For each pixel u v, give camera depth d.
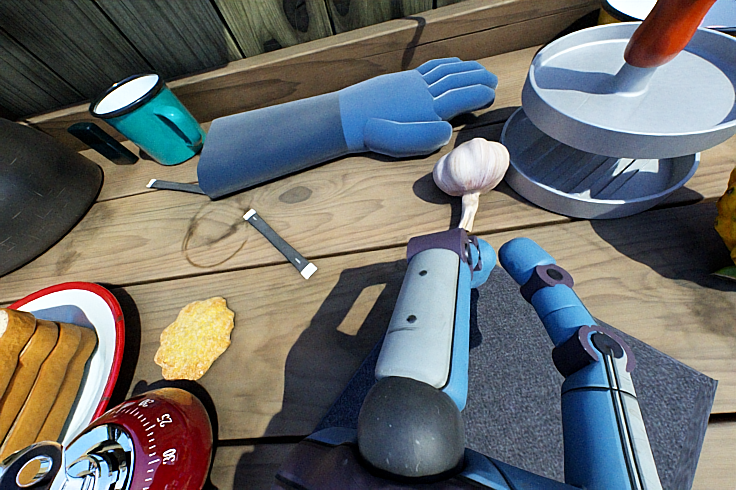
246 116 0.278
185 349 0.182
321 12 0.286
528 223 0.193
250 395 0.168
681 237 0.167
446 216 0.208
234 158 0.246
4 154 0.249
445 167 0.181
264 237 0.233
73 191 0.290
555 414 0.132
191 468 0.134
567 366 0.090
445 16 0.274
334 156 0.256
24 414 0.157
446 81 0.233
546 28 0.289
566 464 0.068
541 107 0.156
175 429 0.138
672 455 0.117
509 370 0.145
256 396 0.167
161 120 0.276
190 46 0.306
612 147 0.139
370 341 0.171
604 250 0.172
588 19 0.284
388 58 0.305
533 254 0.117
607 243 0.174
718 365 0.133
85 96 0.351
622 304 0.155
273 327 0.189
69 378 0.182
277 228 0.236
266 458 0.149
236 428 0.160
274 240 0.219
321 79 0.321
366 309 0.182
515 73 0.284
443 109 0.228
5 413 0.151
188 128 0.277
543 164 0.210
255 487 0.143
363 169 0.253
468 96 0.224
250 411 0.163
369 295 0.187
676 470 0.115
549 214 0.192
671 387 0.129
